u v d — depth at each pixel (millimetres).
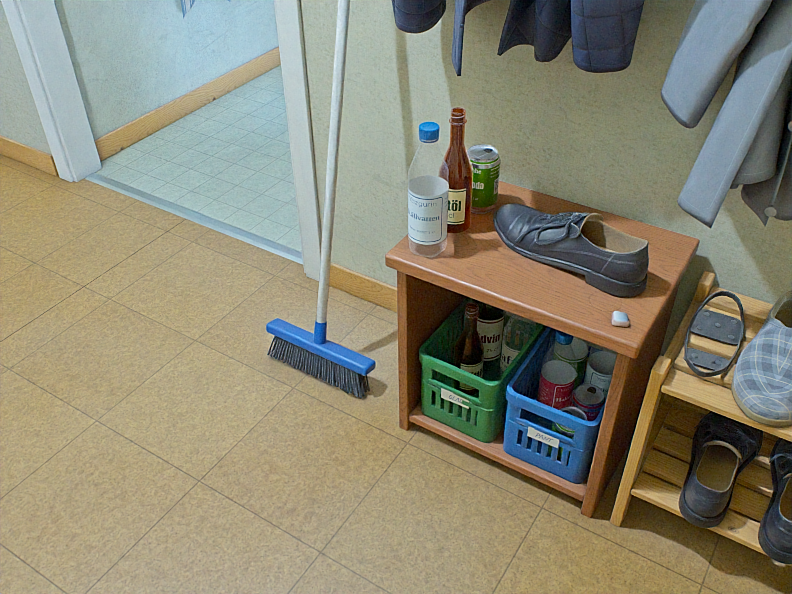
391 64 1520
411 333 1452
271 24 3030
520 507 1458
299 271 2049
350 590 1331
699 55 1047
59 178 2453
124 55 2485
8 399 1700
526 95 1394
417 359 1521
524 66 1365
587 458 1396
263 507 1467
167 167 2497
